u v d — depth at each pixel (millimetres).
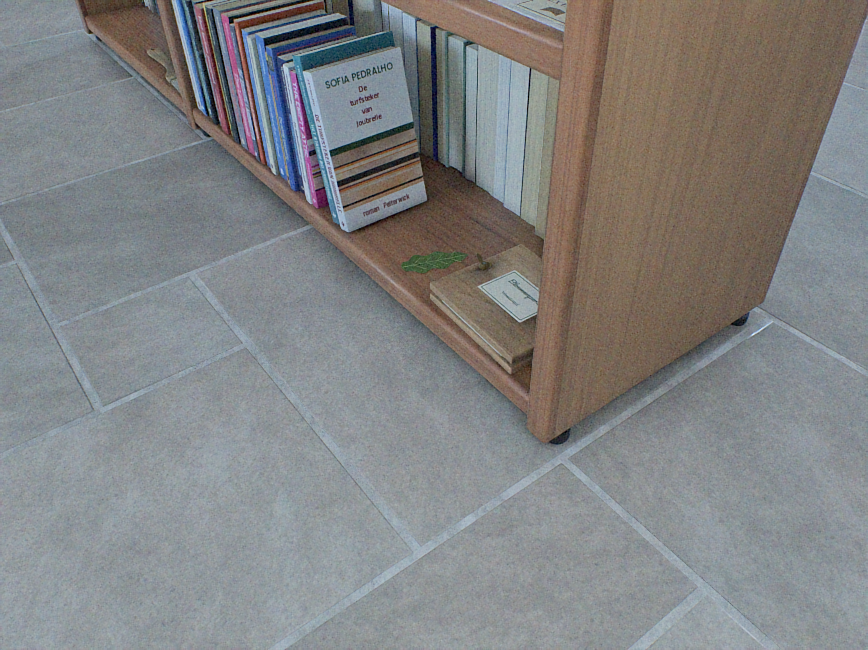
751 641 553
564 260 539
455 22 535
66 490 671
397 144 872
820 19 573
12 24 1630
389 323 838
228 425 726
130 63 1347
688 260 654
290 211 1023
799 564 600
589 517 637
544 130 783
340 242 883
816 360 778
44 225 1008
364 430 717
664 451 690
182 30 1062
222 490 667
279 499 658
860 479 662
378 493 661
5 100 1323
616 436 705
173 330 836
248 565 609
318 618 574
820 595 579
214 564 610
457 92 916
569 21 440
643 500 649
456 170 990
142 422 732
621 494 654
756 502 645
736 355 787
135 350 812
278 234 980
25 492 670
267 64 867
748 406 731
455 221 895
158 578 602
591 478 669
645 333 680
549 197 523
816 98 639
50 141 1198
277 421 729
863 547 610
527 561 607
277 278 907
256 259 938
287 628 567
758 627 561
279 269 921
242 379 774
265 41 856
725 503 645
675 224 606
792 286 874
